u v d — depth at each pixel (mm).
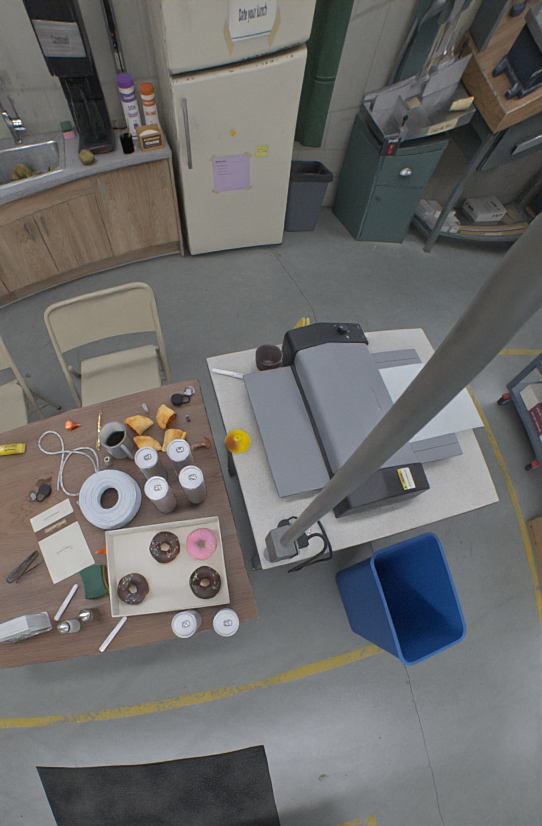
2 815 1406
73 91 1155
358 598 1393
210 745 1537
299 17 1043
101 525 976
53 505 1044
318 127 1554
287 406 910
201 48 1028
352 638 1640
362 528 893
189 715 1572
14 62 1277
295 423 898
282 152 1398
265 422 900
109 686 1605
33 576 996
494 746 1452
